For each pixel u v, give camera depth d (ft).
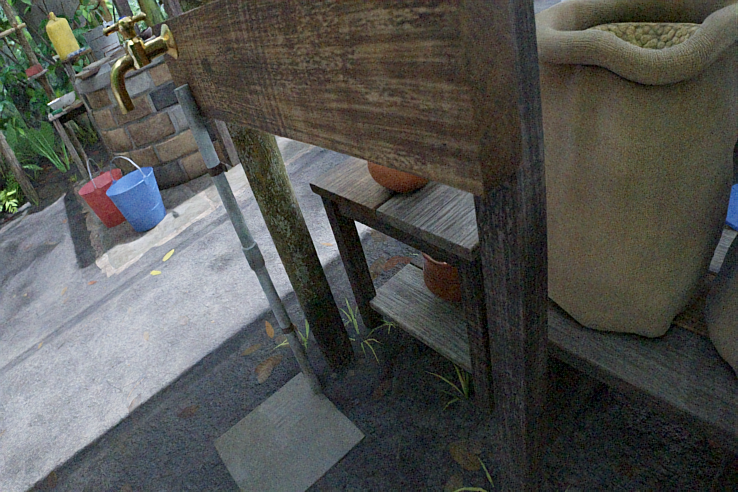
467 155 0.937
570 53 1.329
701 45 1.124
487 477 2.602
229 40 1.579
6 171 11.512
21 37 9.478
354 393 3.432
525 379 1.508
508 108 0.931
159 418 3.740
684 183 1.353
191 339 4.529
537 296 1.364
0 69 12.326
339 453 3.025
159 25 2.170
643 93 1.260
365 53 1.023
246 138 2.607
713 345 1.662
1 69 12.332
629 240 1.525
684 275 1.579
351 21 0.999
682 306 1.717
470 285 2.370
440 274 3.242
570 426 2.690
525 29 0.952
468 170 0.959
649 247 1.511
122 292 5.729
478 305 2.404
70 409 4.121
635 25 1.684
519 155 1.007
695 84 1.225
